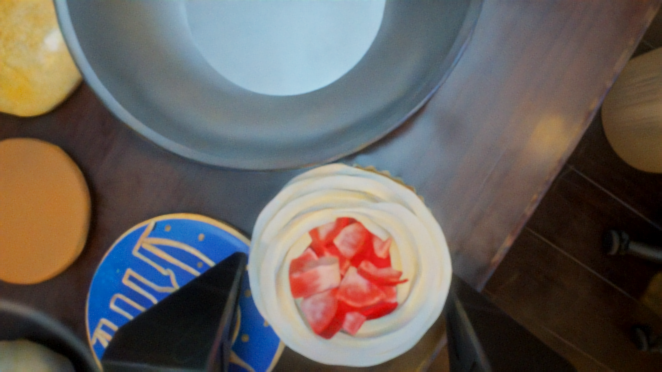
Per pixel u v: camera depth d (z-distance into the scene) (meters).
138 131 0.148
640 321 0.996
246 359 0.193
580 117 0.189
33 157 0.192
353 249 0.146
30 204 0.191
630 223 0.988
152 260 0.193
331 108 0.183
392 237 0.144
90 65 0.151
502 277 1.008
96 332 0.195
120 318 0.195
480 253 0.194
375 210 0.145
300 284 0.148
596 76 0.188
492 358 0.128
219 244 0.191
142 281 0.193
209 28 0.192
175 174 0.199
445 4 0.168
